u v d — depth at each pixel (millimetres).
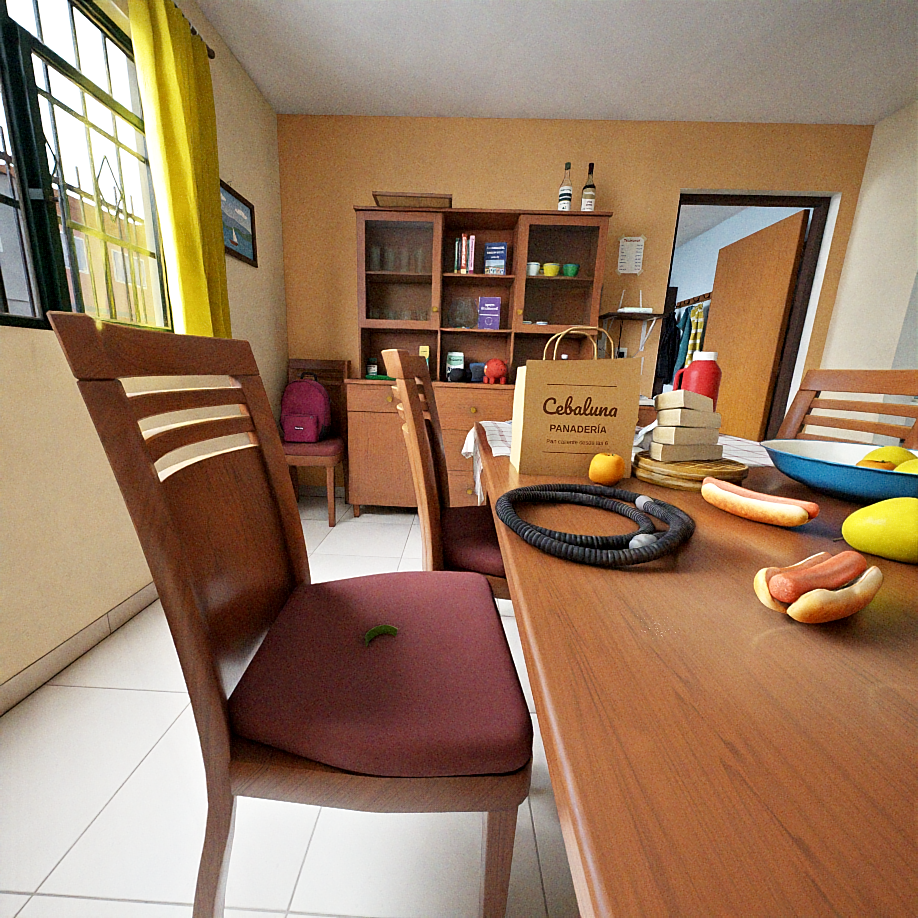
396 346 2684
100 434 409
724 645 276
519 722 525
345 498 2781
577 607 315
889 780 185
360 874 756
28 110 1106
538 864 782
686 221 3868
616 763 189
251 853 782
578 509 544
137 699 1127
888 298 2221
